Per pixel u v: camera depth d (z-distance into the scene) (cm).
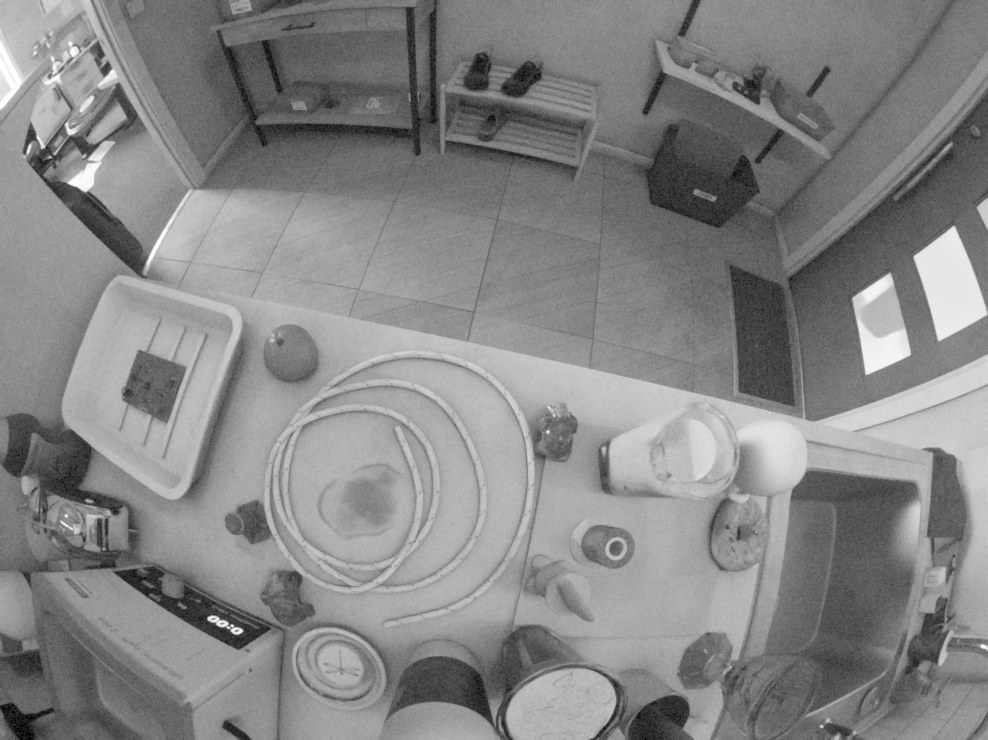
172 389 34.8
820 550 60.4
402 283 142.4
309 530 33.3
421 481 36.1
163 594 23.3
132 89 80.9
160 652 15.1
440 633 31.5
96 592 16.1
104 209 38.5
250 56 131.7
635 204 167.5
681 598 33.7
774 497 38.1
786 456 24.0
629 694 26.5
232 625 24.8
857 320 115.8
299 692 27.3
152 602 20.9
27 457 19.3
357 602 31.7
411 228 150.7
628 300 149.7
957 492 36.7
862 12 48.3
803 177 143.9
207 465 33.8
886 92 73.3
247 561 31.4
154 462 32.2
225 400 36.2
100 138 162.9
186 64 101.1
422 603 32.3
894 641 31.6
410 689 21.0
